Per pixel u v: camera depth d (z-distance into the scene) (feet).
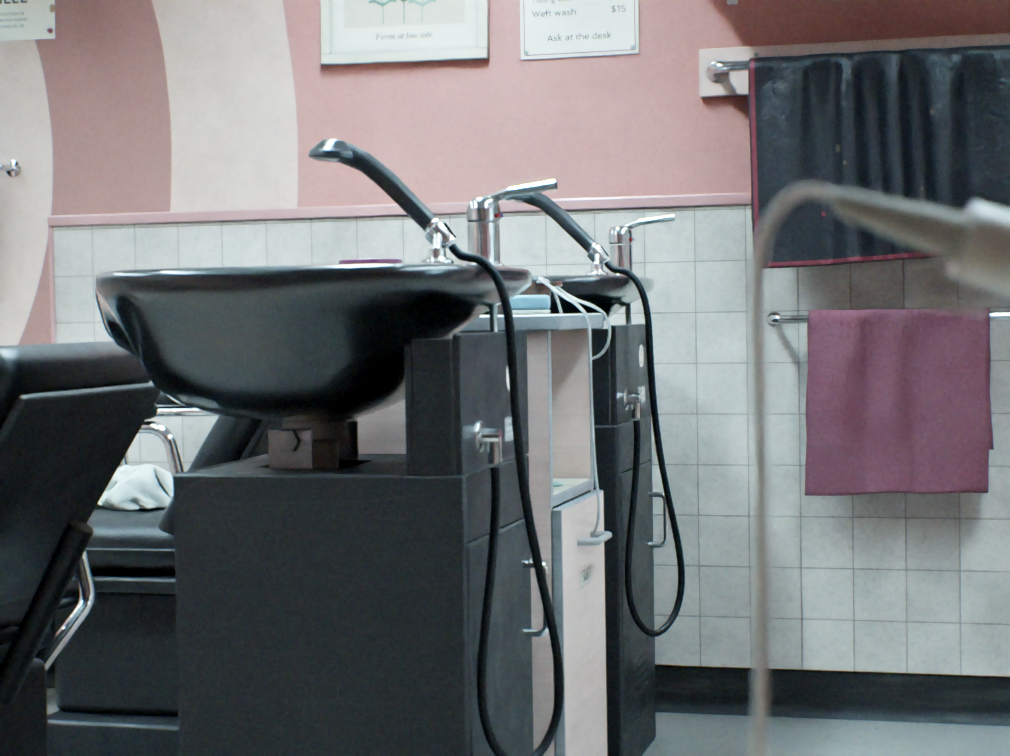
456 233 13.125
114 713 11.995
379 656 7.868
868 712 12.511
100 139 13.833
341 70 13.319
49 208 13.965
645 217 12.770
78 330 13.921
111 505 11.992
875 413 12.166
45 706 9.412
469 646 7.811
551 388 9.422
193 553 8.072
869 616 12.484
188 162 13.656
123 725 11.705
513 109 13.001
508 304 7.858
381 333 7.815
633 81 12.773
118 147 13.797
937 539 12.347
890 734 12.075
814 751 11.649
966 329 11.975
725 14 12.591
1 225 14.075
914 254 11.989
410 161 13.213
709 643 12.774
